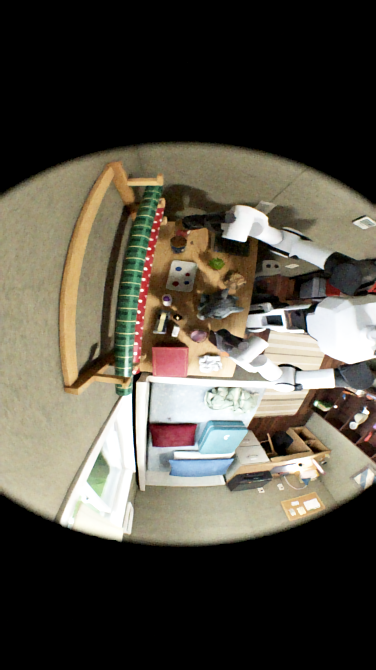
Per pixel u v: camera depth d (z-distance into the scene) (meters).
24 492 0.105
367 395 1.198
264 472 1.410
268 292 1.579
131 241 0.336
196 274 0.822
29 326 0.187
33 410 0.195
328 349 0.473
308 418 2.143
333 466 1.291
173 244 0.665
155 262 0.796
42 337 0.218
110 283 0.444
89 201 0.187
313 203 0.357
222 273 0.823
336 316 0.391
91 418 0.414
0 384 0.140
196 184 0.391
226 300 0.671
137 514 0.955
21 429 0.161
